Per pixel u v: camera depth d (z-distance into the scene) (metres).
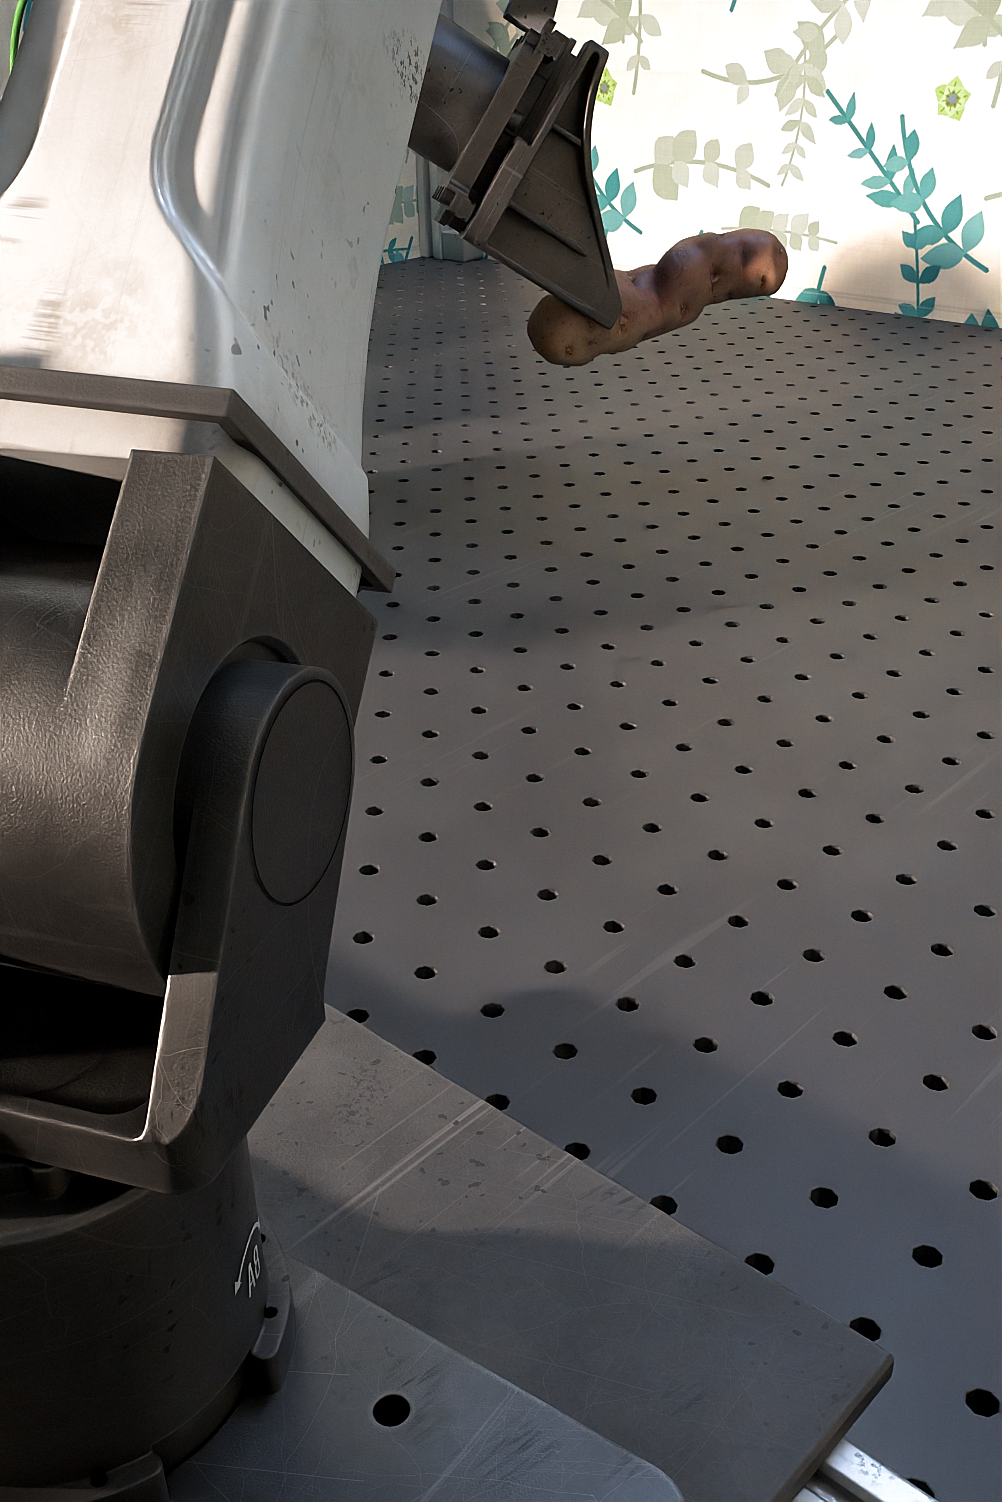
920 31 1.053
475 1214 0.284
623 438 0.853
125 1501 0.214
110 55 0.208
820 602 0.624
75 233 0.201
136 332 0.194
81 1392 0.207
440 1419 0.232
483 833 0.462
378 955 0.405
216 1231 0.216
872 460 0.804
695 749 0.508
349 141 0.228
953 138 1.064
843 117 1.116
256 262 0.200
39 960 0.195
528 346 1.073
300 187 0.213
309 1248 0.277
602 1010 0.381
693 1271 0.270
